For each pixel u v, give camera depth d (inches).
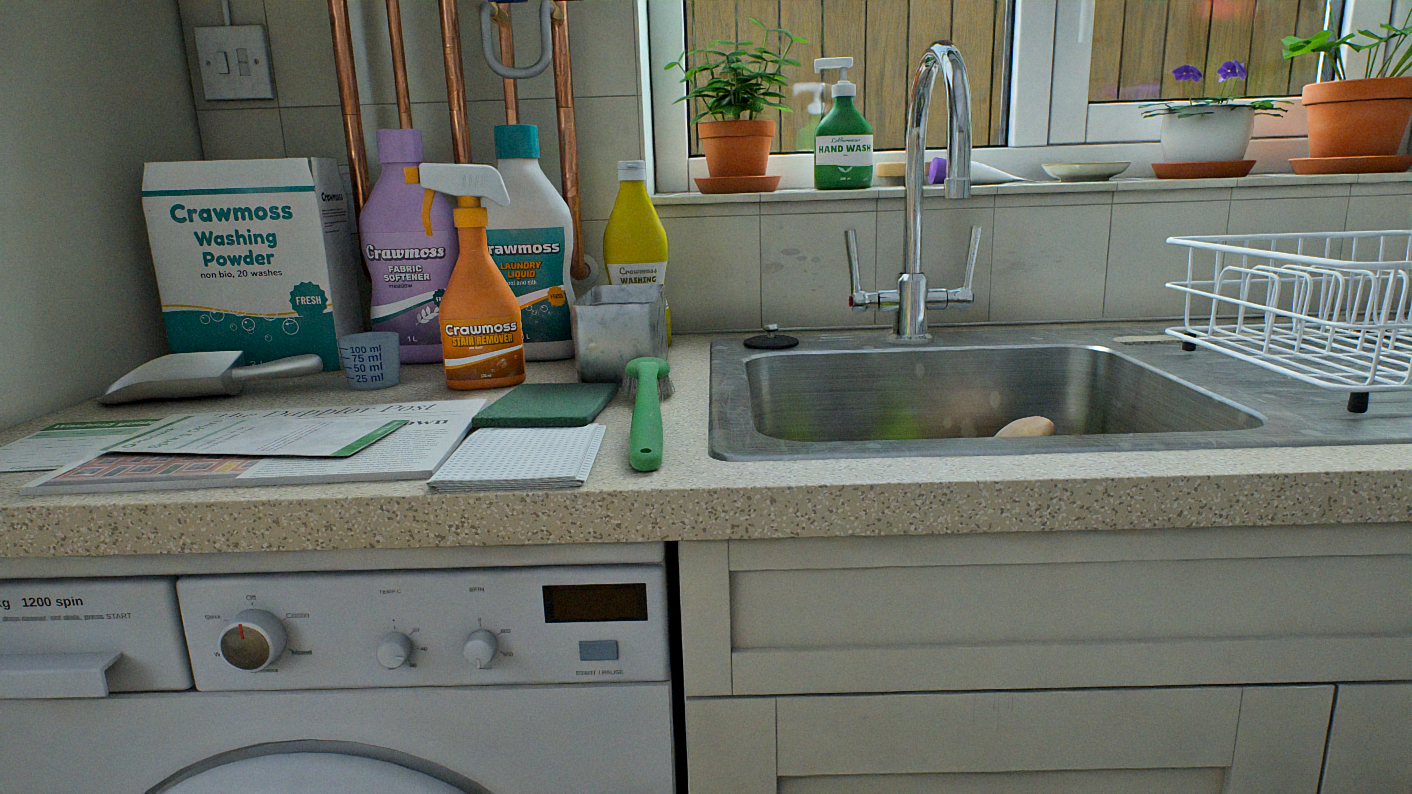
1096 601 26.07
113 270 37.77
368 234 39.47
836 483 23.39
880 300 41.40
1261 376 34.17
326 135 44.26
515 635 26.95
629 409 31.64
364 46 43.18
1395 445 25.01
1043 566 25.80
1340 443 25.18
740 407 31.05
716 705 26.71
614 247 40.99
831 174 45.30
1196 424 31.82
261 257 38.43
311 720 27.94
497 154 38.84
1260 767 27.11
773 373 40.71
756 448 26.31
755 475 24.22
